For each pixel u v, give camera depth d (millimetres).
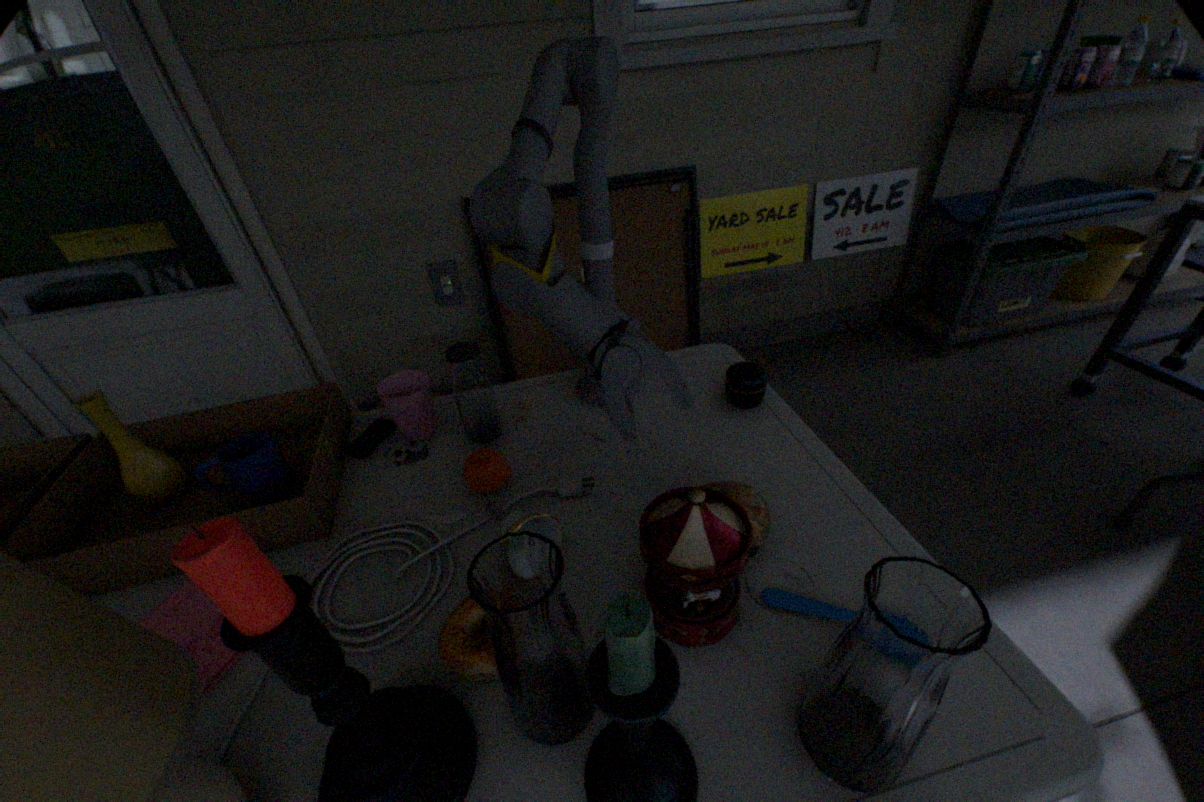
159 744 285
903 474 1676
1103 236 2317
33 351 1655
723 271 2055
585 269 743
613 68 592
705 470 701
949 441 1783
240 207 1573
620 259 1920
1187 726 1049
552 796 413
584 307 574
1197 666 1139
